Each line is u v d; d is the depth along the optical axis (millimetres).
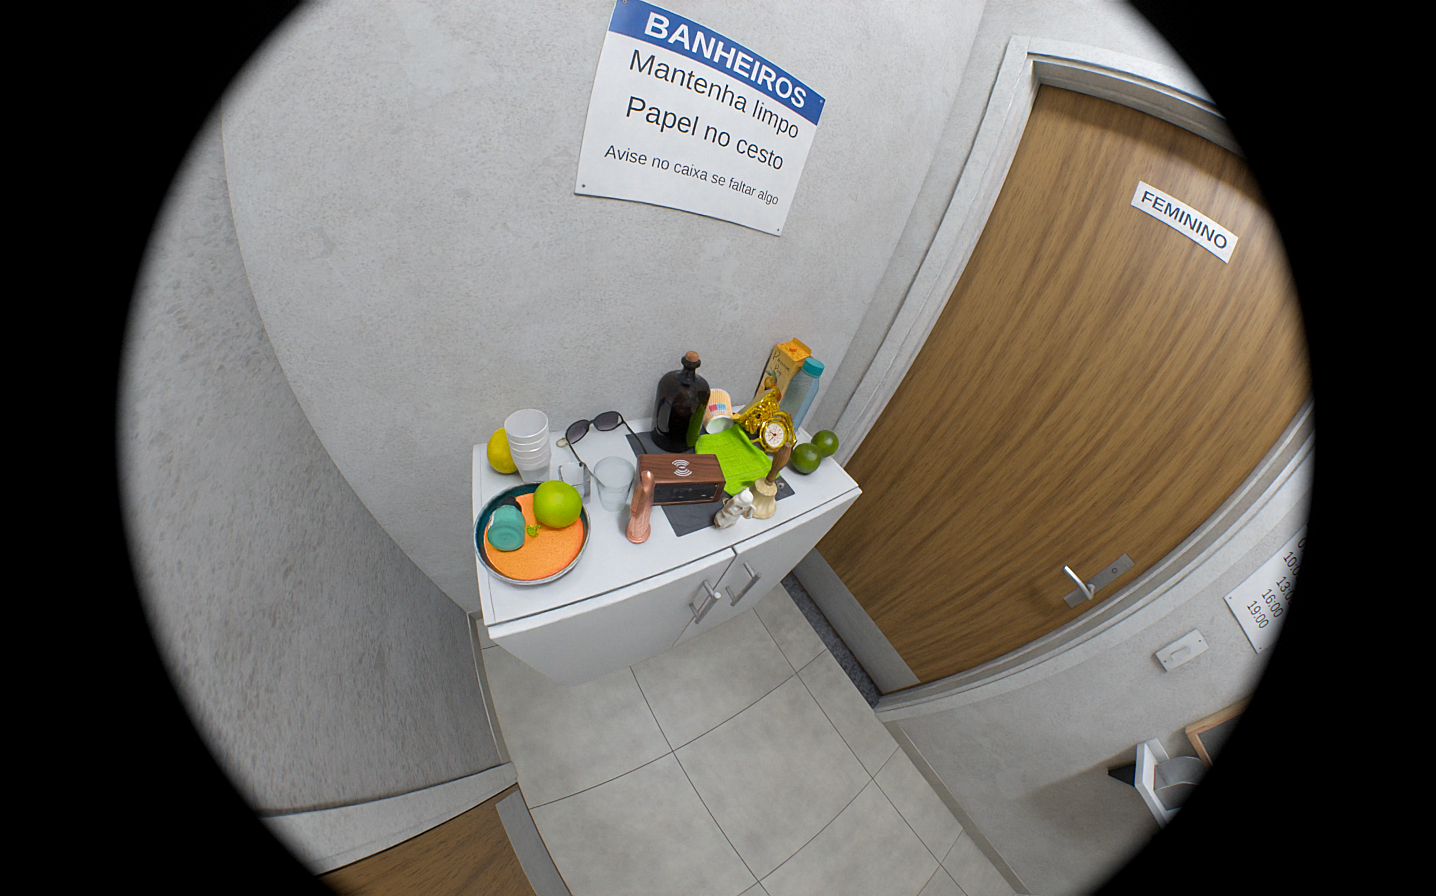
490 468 488
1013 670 534
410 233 254
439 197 249
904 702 851
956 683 708
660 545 479
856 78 350
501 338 426
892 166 533
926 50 316
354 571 333
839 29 268
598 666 686
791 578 1458
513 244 347
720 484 540
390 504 464
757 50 277
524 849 314
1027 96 301
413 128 173
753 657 1111
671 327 588
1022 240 495
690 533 511
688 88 294
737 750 805
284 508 200
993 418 665
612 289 476
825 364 946
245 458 140
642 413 701
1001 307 592
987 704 582
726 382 774
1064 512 511
